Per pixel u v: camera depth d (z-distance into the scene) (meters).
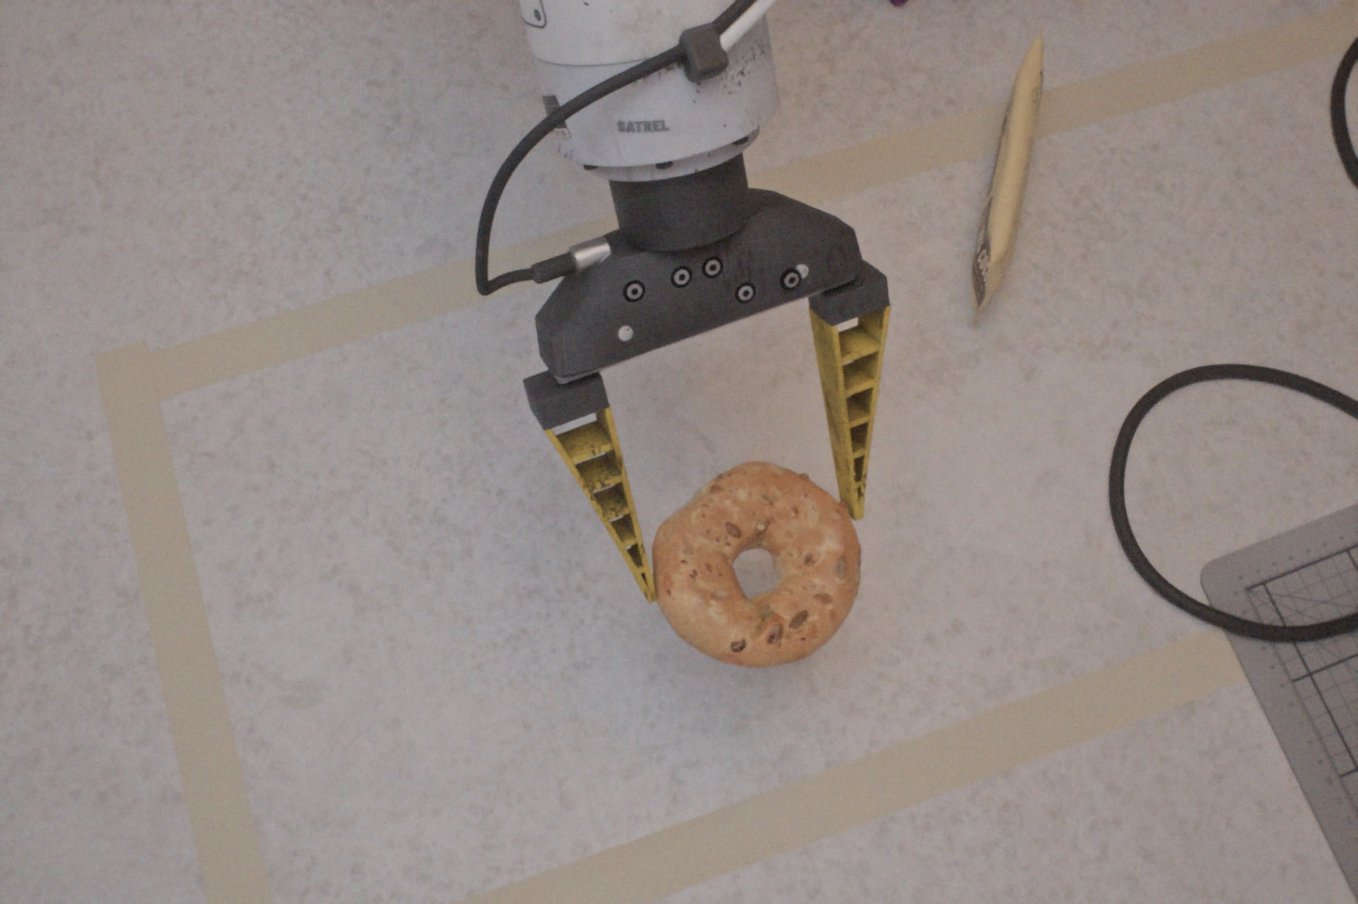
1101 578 0.678
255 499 0.692
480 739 0.650
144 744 0.649
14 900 0.623
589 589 0.676
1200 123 0.770
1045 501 0.692
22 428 0.706
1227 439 0.703
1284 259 0.740
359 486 0.695
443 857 0.631
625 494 0.518
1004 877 0.628
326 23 0.794
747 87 0.429
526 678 0.661
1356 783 0.639
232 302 0.731
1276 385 0.714
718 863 0.630
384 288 0.733
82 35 0.792
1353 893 0.623
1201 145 0.765
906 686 0.659
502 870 0.629
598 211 0.750
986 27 0.793
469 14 0.796
